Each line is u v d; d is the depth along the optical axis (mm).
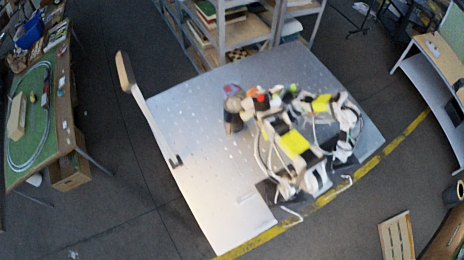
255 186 1043
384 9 3329
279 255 1672
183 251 1679
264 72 1359
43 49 1623
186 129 1197
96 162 1609
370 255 1625
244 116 922
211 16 1405
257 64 1385
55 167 1821
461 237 1019
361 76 2445
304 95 1012
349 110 807
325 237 1722
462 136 1892
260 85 1317
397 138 2109
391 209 1794
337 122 1227
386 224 1661
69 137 1281
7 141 1246
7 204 1678
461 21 1384
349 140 949
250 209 1035
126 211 1794
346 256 1641
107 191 1858
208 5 1456
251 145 1164
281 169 1076
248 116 923
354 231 1731
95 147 2030
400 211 1778
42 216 1695
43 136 1260
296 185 794
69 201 1793
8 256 1372
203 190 1069
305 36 2689
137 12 2942
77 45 2699
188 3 1648
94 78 2396
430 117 2252
